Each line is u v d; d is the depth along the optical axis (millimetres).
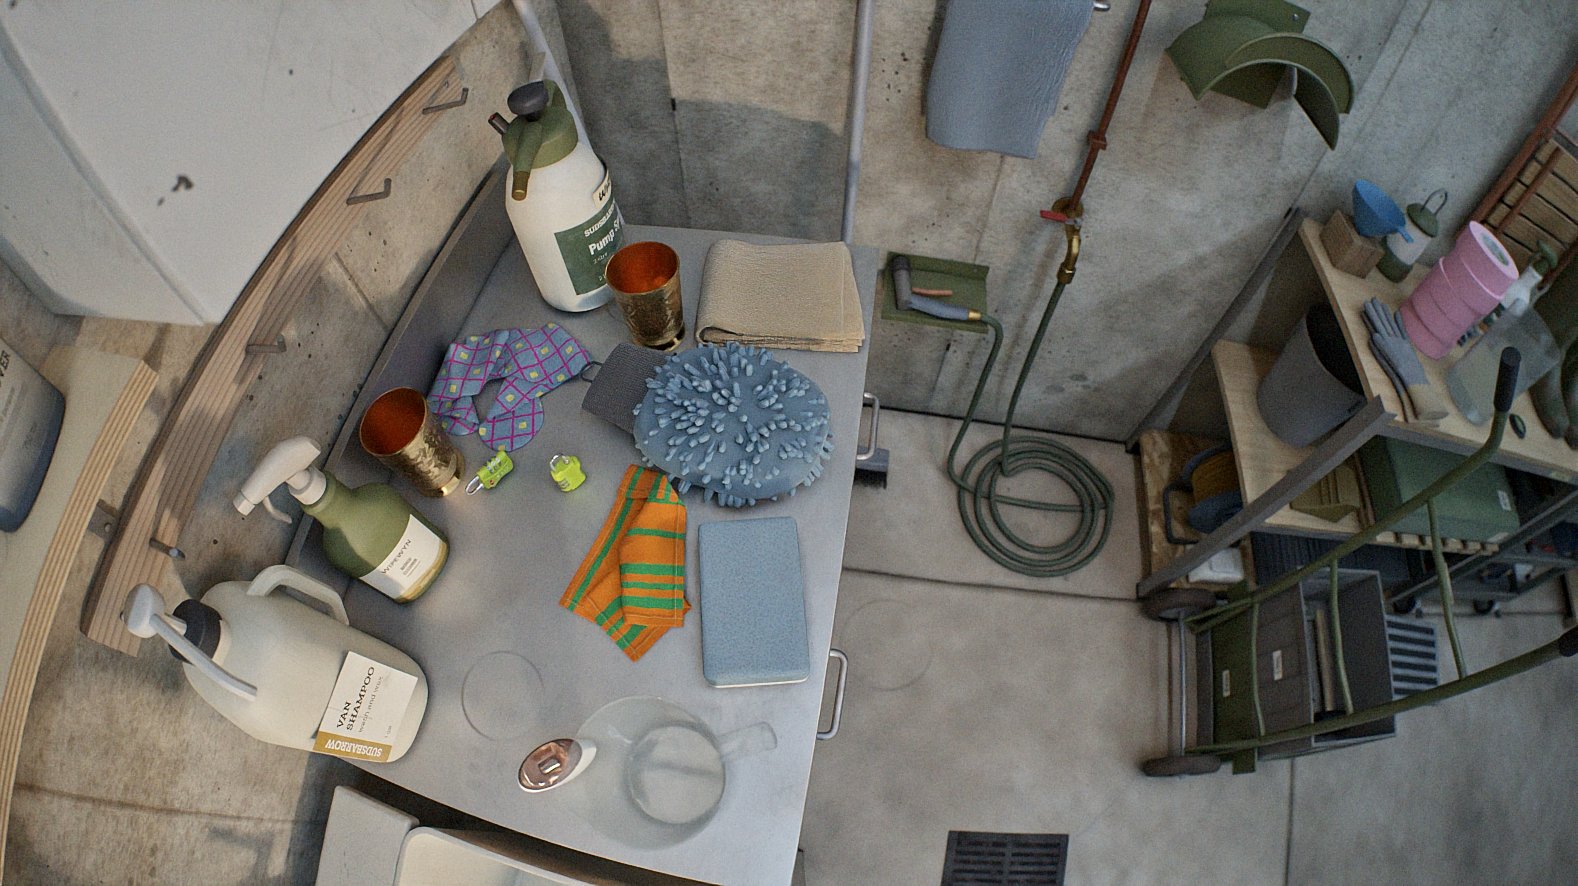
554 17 912
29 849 184
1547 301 666
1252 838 1138
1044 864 1180
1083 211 1109
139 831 310
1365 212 764
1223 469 1304
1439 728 1175
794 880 911
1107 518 1600
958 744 1344
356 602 624
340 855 506
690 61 989
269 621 381
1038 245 1210
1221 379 1231
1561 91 428
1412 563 1321
